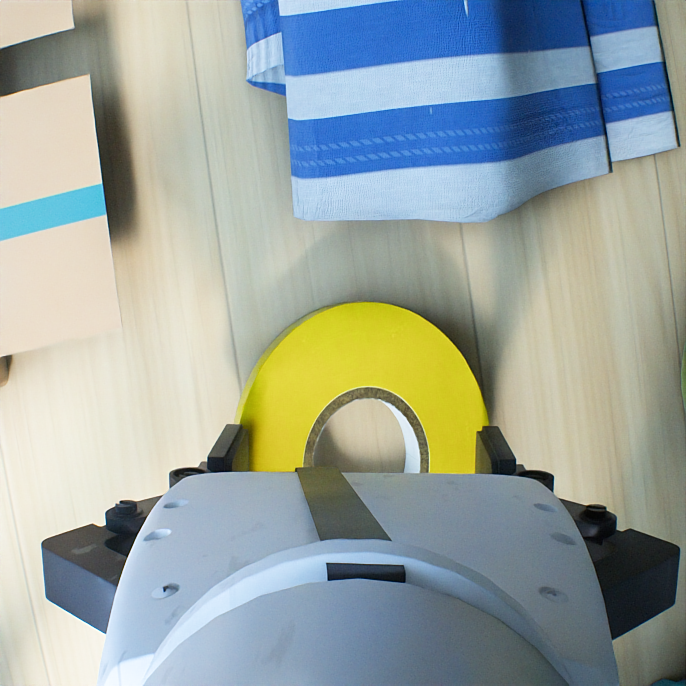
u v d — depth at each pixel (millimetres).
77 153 274
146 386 304
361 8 274
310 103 285
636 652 347
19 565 297
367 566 117
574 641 129
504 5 278
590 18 323
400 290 320
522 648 105
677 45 340
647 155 338
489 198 284
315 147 289
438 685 85
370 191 291
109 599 191
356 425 319
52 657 300
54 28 270
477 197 284
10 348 272
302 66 282
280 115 309
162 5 299
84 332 276
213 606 119
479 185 283
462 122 278
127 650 128
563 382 334
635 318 340
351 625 96
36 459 297
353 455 319
